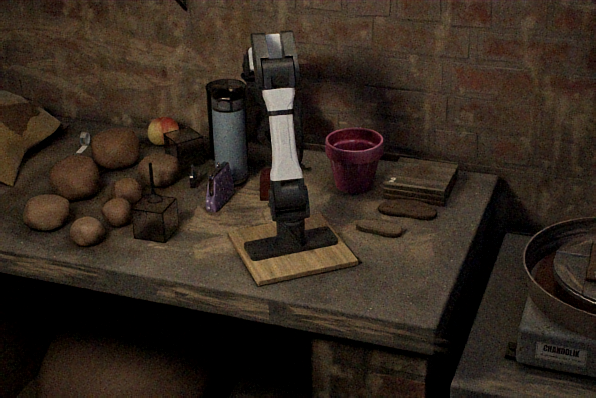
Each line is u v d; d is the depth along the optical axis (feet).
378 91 8.473
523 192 8.435
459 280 7.088
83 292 10.678
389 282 6.944
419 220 7.704
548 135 8.145
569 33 7.718
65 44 9.344
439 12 7.995
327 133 8.818
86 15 9.129
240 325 10.142
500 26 7.881
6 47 9.602
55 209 7.602
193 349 9.346
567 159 8.177
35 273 7.456
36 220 7.574
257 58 7.068
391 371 6.856
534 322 6.802
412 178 8.027
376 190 8.157
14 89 9.783
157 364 9.072
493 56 8.006
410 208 7.780
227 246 7.418
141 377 8.965
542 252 7.480
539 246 7.444
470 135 8.369
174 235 7.581
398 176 8.063
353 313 6.638
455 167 8.184
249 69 7.849
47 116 8.945
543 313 6.893
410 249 7.324
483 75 8.105
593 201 8.255
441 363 7.250
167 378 9.041
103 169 8.605
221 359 10.418
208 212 7.889
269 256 7.165
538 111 8.076
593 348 6.625
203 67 8.962
